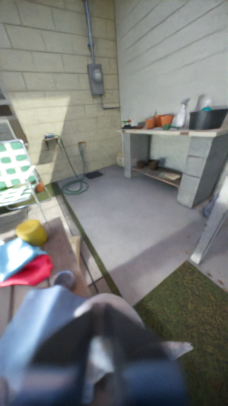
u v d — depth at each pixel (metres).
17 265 0.356
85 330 0.066
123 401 0.059
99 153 2.739
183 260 0.962
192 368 0.561
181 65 1.429
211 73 1.248
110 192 1.945
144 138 2.027
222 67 1.172
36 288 0.325
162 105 1.787
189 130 1.143
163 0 1.360
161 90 1.724
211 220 0.717
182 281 0.846
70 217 1.536
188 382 0.533
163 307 0.744
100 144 2.663
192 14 1.212
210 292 0.781
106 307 0.105
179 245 1.071
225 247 1.015
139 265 0.964
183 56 1.387
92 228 1.342
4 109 4.604
